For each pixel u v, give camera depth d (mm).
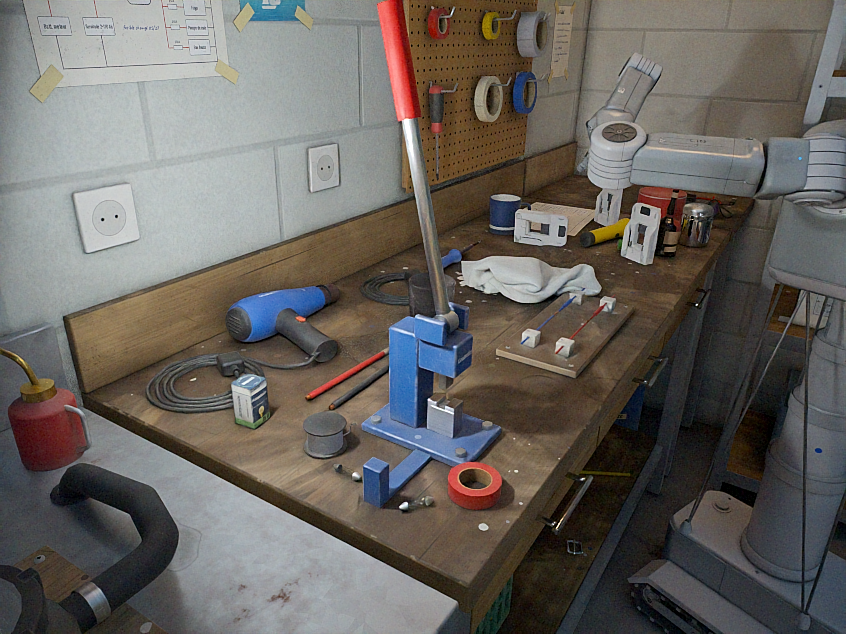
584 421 887
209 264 1080
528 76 1815
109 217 899
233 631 570
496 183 1895
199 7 949
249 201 1121
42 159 815
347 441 833
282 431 851
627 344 1110
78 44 818
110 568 543
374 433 844
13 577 472
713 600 1568
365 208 1411
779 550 1476
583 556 1599
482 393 950
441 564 645
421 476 771
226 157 1056
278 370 1001
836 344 1300
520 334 1110
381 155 1414
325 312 1209
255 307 1052
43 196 826
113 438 829
